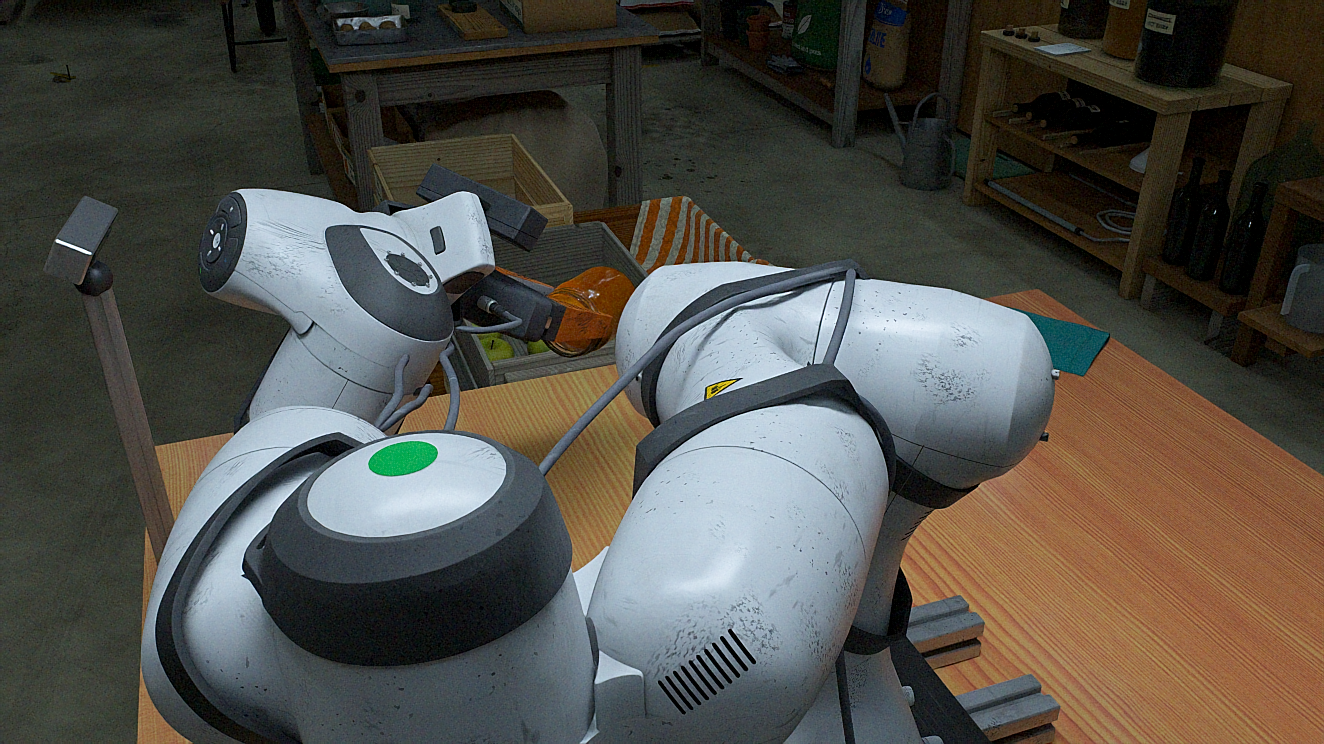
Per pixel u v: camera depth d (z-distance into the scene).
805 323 0.628
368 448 0.400
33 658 2.075
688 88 5.328
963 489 0.651
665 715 0.420
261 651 0.434
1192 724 0.934
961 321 0.617
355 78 2.485
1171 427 1.329
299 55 4.085
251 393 0.776
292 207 0.766
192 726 0.449
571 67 2.675
